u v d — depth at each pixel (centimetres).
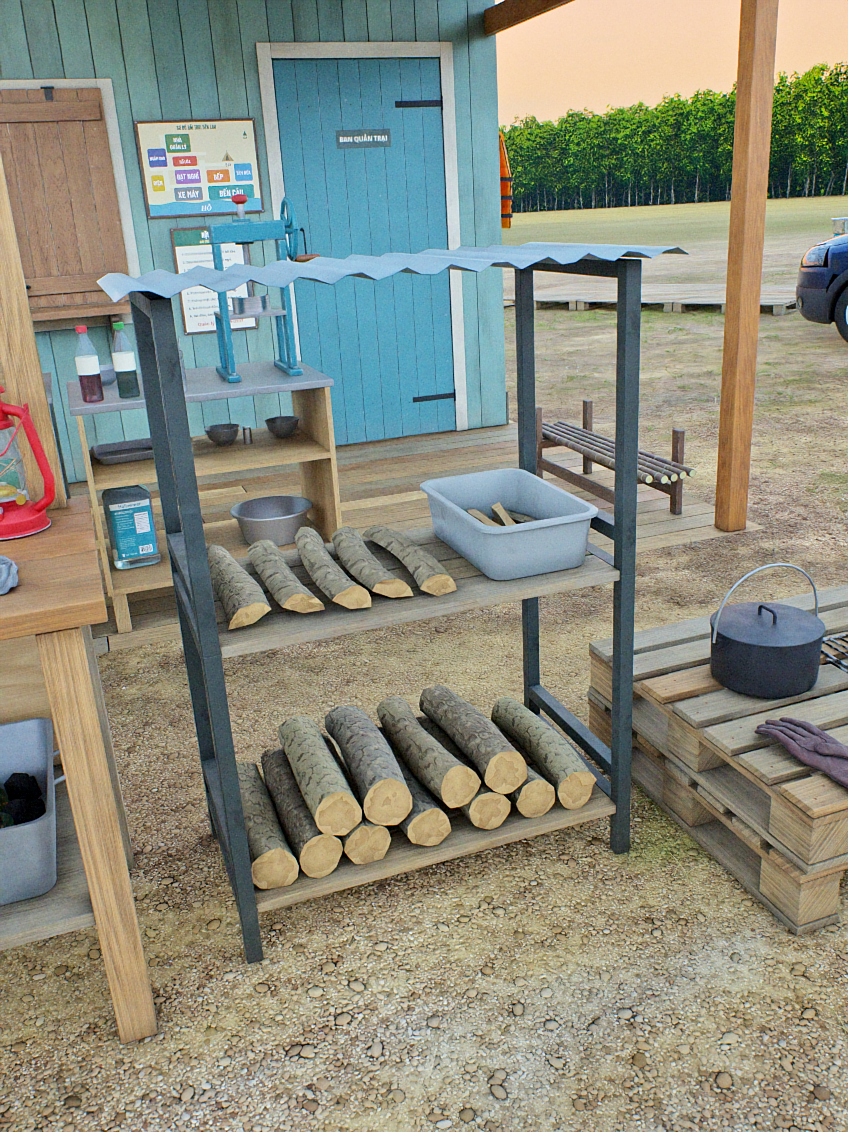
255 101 513.0
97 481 324.8
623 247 177.2
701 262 1866.4
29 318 175.7
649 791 231.2
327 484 358.3
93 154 492.2
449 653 311.5
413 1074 161.6
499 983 179.4
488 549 185.4
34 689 200.0
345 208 545.6
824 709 210.1
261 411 564.6
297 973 184.4
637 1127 150.3
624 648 195.3
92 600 140.8
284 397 566.7
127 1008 168.7
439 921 195.7
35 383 179.3
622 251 162.9
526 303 211.3
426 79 539.3
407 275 569.5
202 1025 173.8
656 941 187.2
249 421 564.0
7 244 170.8
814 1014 168.8
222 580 187.5
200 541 158.4
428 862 195.5
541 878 206.3
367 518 450.8
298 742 209.1
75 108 481.6
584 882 204.4
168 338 147.0
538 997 175.7
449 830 197.6
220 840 204.0
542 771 214.8
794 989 174.3
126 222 508.5
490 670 298.7
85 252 504.7
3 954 193.5
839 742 195.0
